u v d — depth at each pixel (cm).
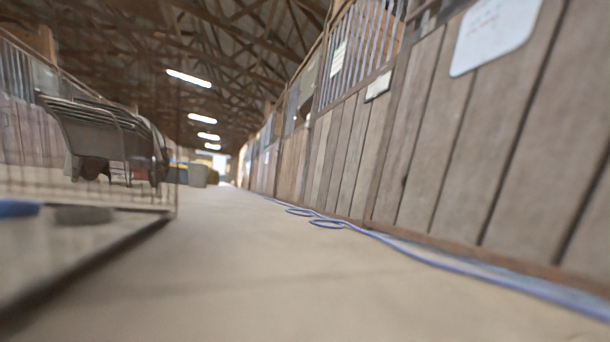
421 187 84.8
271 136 380.6
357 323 27.7
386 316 30.3
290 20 441.6
